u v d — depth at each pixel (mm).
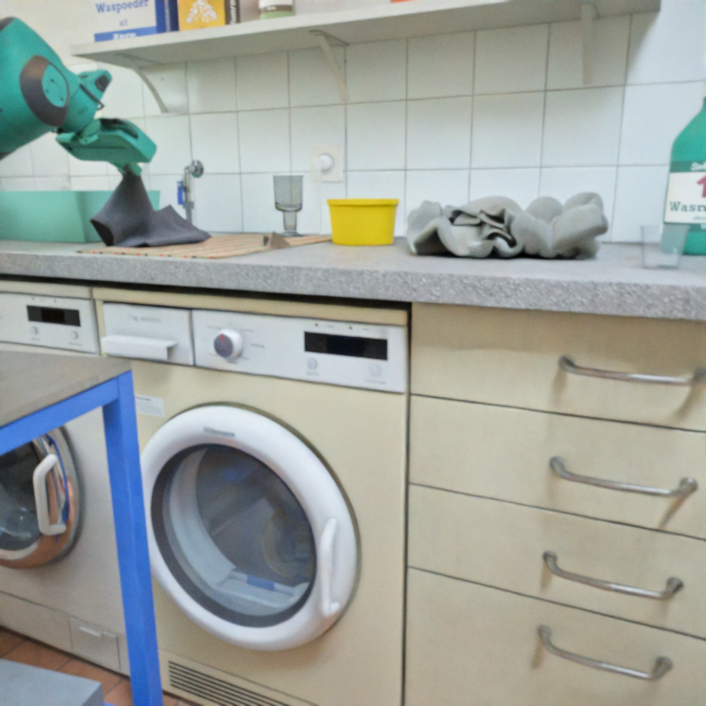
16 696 1001
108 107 1769
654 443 817
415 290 863
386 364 935
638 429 822
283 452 1002
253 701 1220
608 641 904
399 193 1479
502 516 928
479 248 990
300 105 1531
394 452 967
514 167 1361
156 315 1096
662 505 831
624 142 1264
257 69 1557
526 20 1251
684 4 1173
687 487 793
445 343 904
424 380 931
